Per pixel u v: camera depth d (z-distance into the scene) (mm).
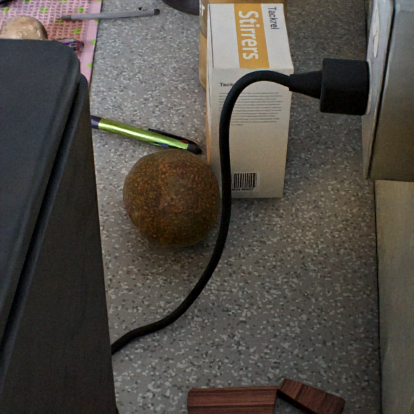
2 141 342
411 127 533
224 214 672
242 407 661
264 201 814
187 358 700
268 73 559
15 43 384
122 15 998
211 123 761
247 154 782
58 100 359
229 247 777
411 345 563
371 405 672
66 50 381
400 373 595
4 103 357
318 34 987
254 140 773
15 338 300
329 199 817
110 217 799
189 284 749
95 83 925
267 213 805
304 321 725
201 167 736
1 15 1003
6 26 889
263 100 746
